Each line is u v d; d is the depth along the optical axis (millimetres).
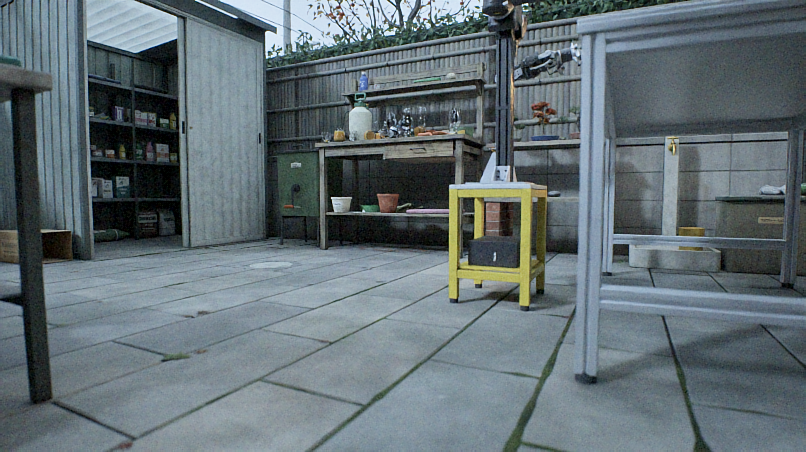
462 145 3058
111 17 3881
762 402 900
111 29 4120
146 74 4853
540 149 3470
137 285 2144
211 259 3049
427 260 3009
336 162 3932
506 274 1690
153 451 736
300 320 1550
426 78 3888
